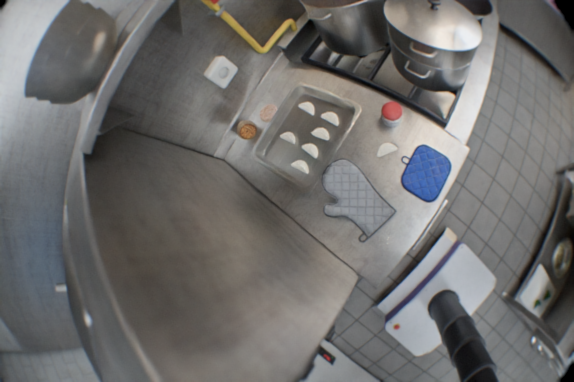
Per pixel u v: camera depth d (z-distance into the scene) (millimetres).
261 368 156
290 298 294
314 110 676
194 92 580
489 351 686
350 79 653
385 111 508
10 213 234
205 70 555
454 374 794
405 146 530
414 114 519
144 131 533
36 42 120
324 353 1169
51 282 433
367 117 590
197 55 501
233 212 457
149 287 168
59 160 349
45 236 378
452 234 958
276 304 264
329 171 607
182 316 164
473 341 373
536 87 592
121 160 330
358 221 555
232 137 806
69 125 332
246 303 235
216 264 269
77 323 234
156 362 106
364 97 597
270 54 679
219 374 129
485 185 955
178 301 177
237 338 178
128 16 274
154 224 256
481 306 847
